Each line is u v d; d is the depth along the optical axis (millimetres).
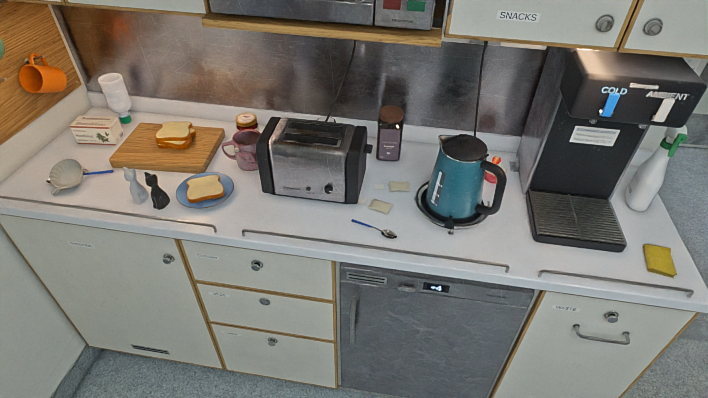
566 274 1084
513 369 1399
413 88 1417
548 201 1273
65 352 1687
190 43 1440
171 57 1486
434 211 1230
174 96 1588
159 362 1862
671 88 931
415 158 1466
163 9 1014
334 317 1369
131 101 1619
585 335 1180
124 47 1490
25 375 1512
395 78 1405
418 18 891
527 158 1323
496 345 1330
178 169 1375
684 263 1149
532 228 1211
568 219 1217
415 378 1540
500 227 1234
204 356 1689
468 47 1303
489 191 1348
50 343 1607
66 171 1331
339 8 903
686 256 1168
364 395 1777
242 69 1472
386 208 1272
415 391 1602
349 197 1255
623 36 897
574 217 1221
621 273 1120
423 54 1339
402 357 1463
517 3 886
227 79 1506
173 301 1462
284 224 1225
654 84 932
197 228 1206
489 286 1166
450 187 1159
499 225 1240
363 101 1477
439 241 1189
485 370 1432
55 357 1639
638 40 894
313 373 1636
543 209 1245
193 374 1826
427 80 1392
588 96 971
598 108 985
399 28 944
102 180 1349
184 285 1388
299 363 1603
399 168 1424
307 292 1306
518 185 1372
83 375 1799
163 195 1247
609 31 892
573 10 877
